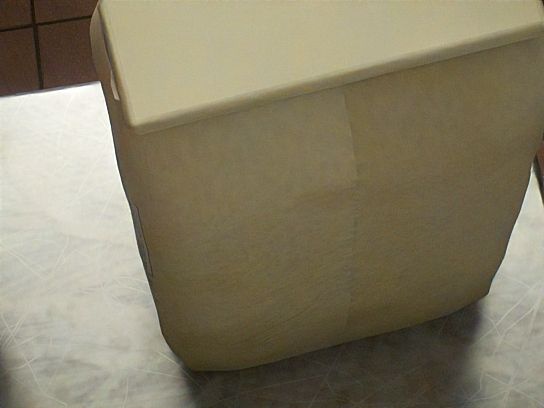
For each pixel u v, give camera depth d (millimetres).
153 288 354
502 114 299
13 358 416
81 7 2370
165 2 287
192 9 287
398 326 404
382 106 291
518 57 294
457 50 286
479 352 414
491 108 297
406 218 329
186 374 414
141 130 281
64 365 415
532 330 417
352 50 284
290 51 284
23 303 422
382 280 361
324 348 416
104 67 297
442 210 330
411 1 287
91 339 418
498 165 314
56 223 431
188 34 285
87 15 2367
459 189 322
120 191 435
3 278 425
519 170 326
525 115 301
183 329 366
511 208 347
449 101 293
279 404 410
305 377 413
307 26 286
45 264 427
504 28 286
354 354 415
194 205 296
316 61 284
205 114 282
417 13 287
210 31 285
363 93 290
